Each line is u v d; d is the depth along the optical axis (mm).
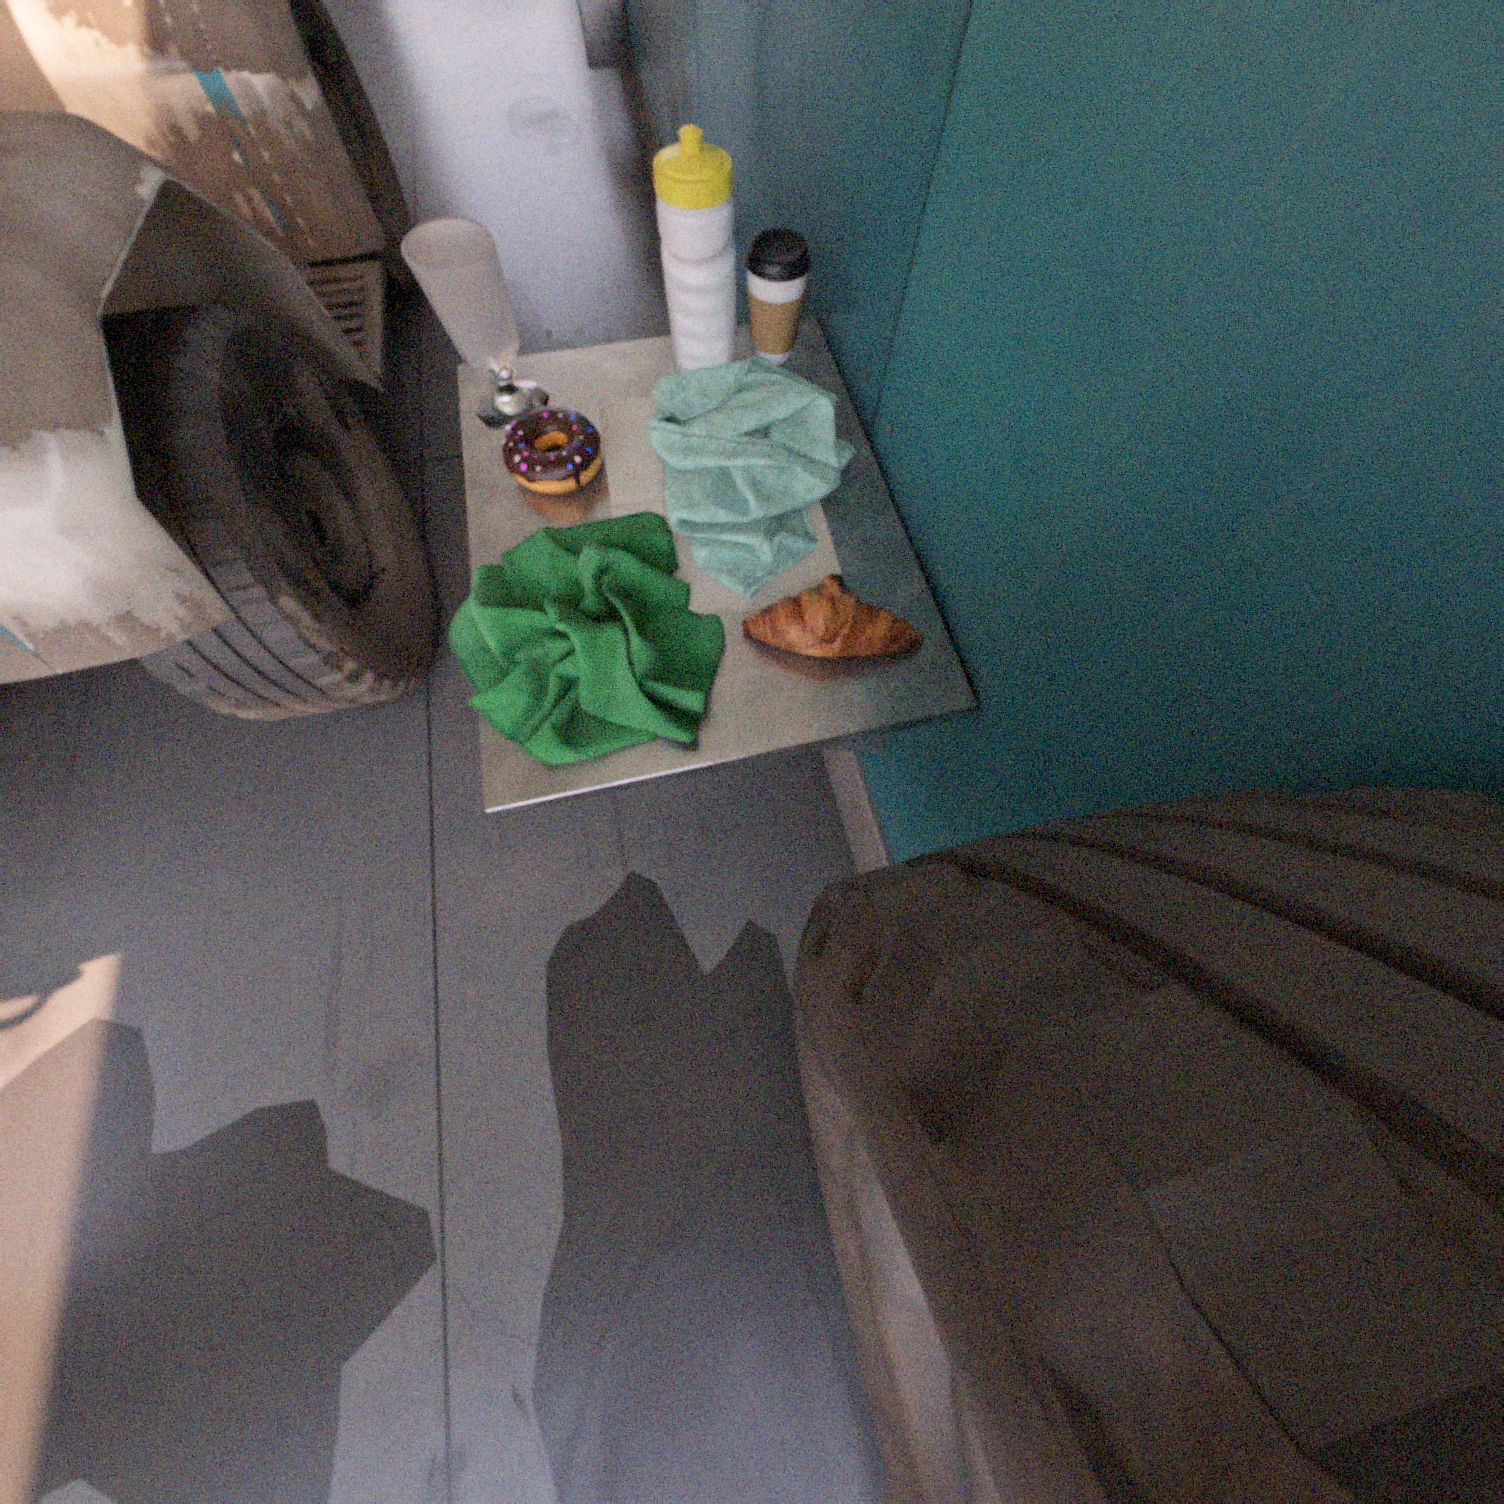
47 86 998
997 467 410
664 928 1017
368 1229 852
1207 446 257
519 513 571
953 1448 326
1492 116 159
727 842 1077
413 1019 958
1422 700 201
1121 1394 68
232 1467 757
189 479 675
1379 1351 57
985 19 333
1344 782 230
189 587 578
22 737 1133
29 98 959
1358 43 182
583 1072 932
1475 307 169
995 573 440
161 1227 849
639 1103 917
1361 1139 70
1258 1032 90
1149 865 147
